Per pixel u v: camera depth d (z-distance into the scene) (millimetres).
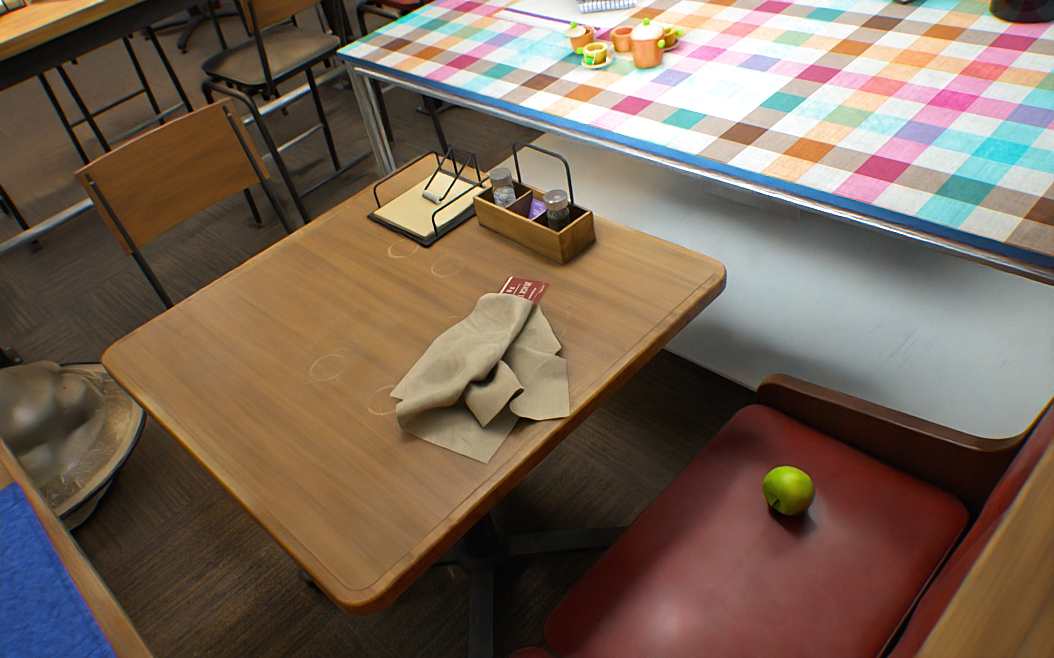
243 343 1336
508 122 3390
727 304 1974
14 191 3733
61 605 999
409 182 1638
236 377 1274
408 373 1206
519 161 2672
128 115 4176
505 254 1394
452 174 1620
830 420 1348
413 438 1109
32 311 2937
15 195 3698
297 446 1137
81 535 2093
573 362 1165
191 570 1948
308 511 1046
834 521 1220
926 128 1369
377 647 1713
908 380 1702
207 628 1820
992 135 1320
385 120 3324
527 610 1714
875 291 1918
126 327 2757
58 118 4321
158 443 2300
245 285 1463
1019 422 1576
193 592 1900
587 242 1362
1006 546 538
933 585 902
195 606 1870
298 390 1225
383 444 1111
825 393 1341
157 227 1813
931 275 1925
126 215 1763
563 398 1108
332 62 4232
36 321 2883
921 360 1736
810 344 1827
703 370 2139
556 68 1806
